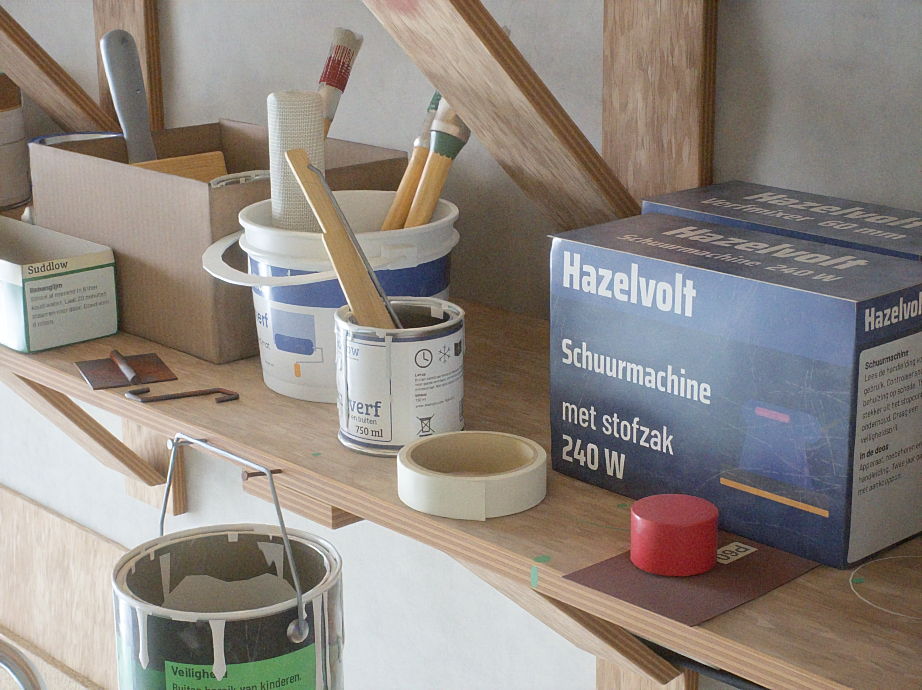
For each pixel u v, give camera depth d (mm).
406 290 1252
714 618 913
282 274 1248
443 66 1203
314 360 1259
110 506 2110
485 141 1278
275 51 1694
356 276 1189
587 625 1327
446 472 1126
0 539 2302
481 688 1650
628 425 1066
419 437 1153
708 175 1317
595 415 1086
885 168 1209
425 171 1319
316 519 1140
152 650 1144
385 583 1730
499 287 1523
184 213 1355
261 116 1732
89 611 2150
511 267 1507
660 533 955
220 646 1129
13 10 2050
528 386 1304
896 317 953
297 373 1270
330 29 1626
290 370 1273
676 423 1036
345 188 1414
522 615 1585
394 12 1171
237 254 1354
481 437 1123
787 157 1268
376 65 1587
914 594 940
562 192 1282
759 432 991
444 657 1682
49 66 1758
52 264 1395
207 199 1329
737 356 992
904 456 986
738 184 1238
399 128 1580
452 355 1155
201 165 1583
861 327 933
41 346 1402
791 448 977
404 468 1067
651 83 1326
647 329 1040
